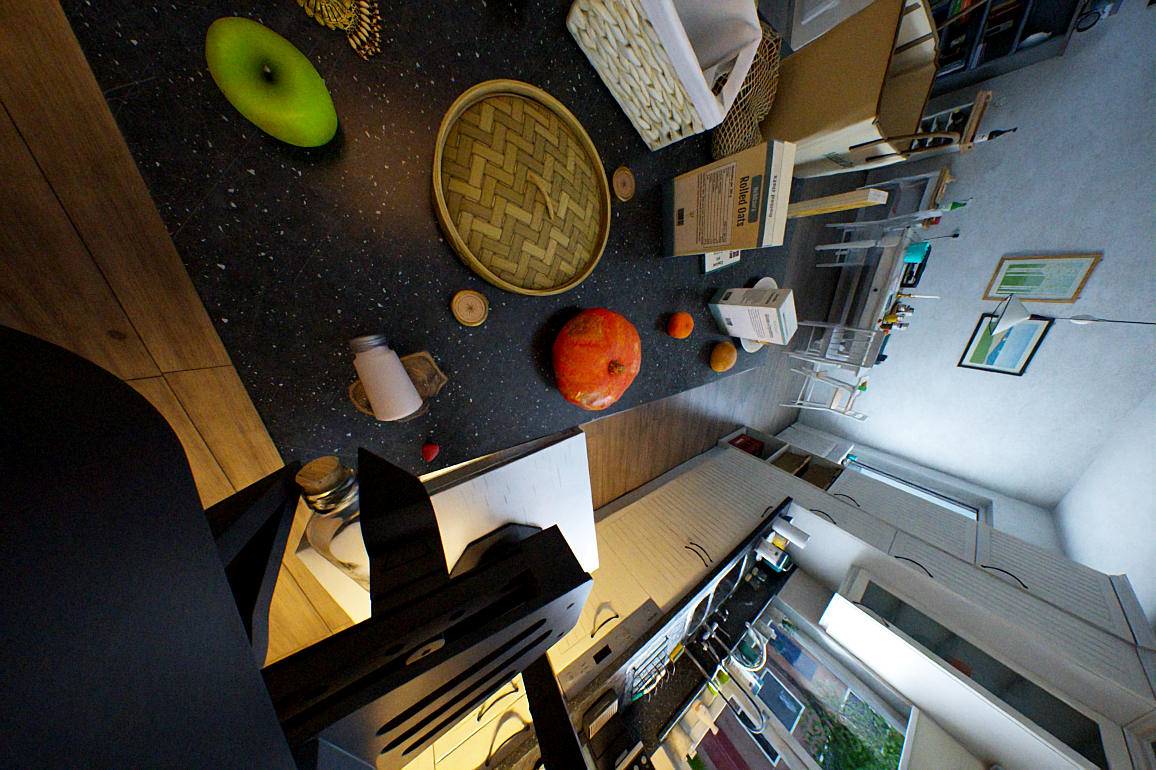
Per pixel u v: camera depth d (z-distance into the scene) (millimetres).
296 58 199
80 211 604
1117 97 1954
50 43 523
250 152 236
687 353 714
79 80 554
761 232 396
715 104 349
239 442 893
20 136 536
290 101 204
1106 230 2114
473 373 420
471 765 909
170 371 761
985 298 2709
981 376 2848
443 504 443
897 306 2841
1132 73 1887
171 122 208
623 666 1170
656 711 1409
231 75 185
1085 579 1443
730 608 1889
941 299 2980
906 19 444
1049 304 2414
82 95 562
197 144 219
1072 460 2466
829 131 487
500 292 405
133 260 669
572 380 434
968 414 2979
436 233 338
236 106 200
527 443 552
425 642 72
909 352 3290
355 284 309
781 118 544
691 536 1823
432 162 313
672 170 511
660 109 388
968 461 3044
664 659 1452
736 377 2798
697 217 469
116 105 192
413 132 295
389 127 283
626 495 2298
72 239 609
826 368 4082
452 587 74
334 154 267
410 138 296
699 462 2721
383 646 61
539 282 397
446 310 372
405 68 275
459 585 75
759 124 582
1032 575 1480
